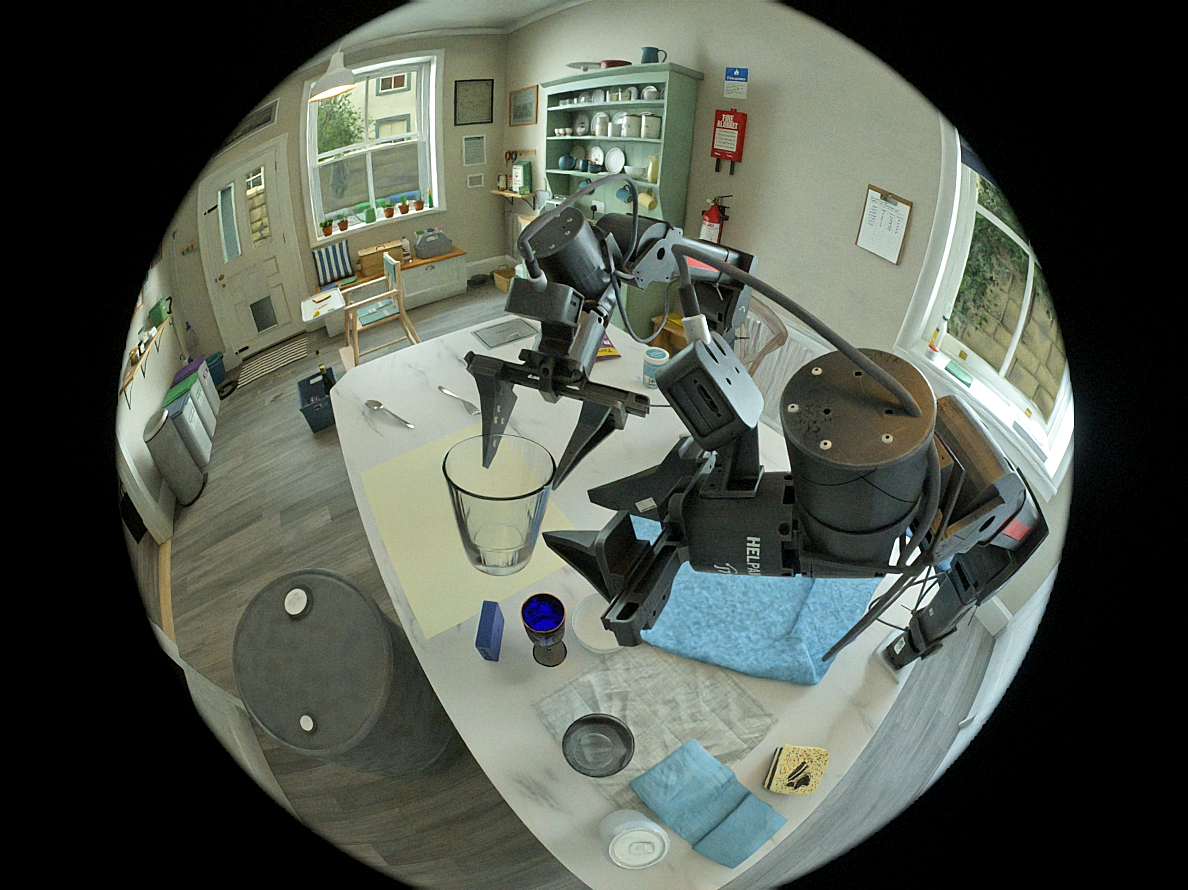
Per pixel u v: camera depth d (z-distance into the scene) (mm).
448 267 3481
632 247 316
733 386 174
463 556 641
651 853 223
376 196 3031
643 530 699
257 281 2566
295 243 2633
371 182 2896
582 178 2647
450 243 3407
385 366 1072
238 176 1752
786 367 1911
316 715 514
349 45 1418
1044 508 865
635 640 164
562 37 1977
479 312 3431
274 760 758
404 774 755
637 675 508
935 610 353
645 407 327
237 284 2425
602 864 289
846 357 136
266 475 1865
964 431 136
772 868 621
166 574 1172
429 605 567
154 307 1299
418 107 2735
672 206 2035
